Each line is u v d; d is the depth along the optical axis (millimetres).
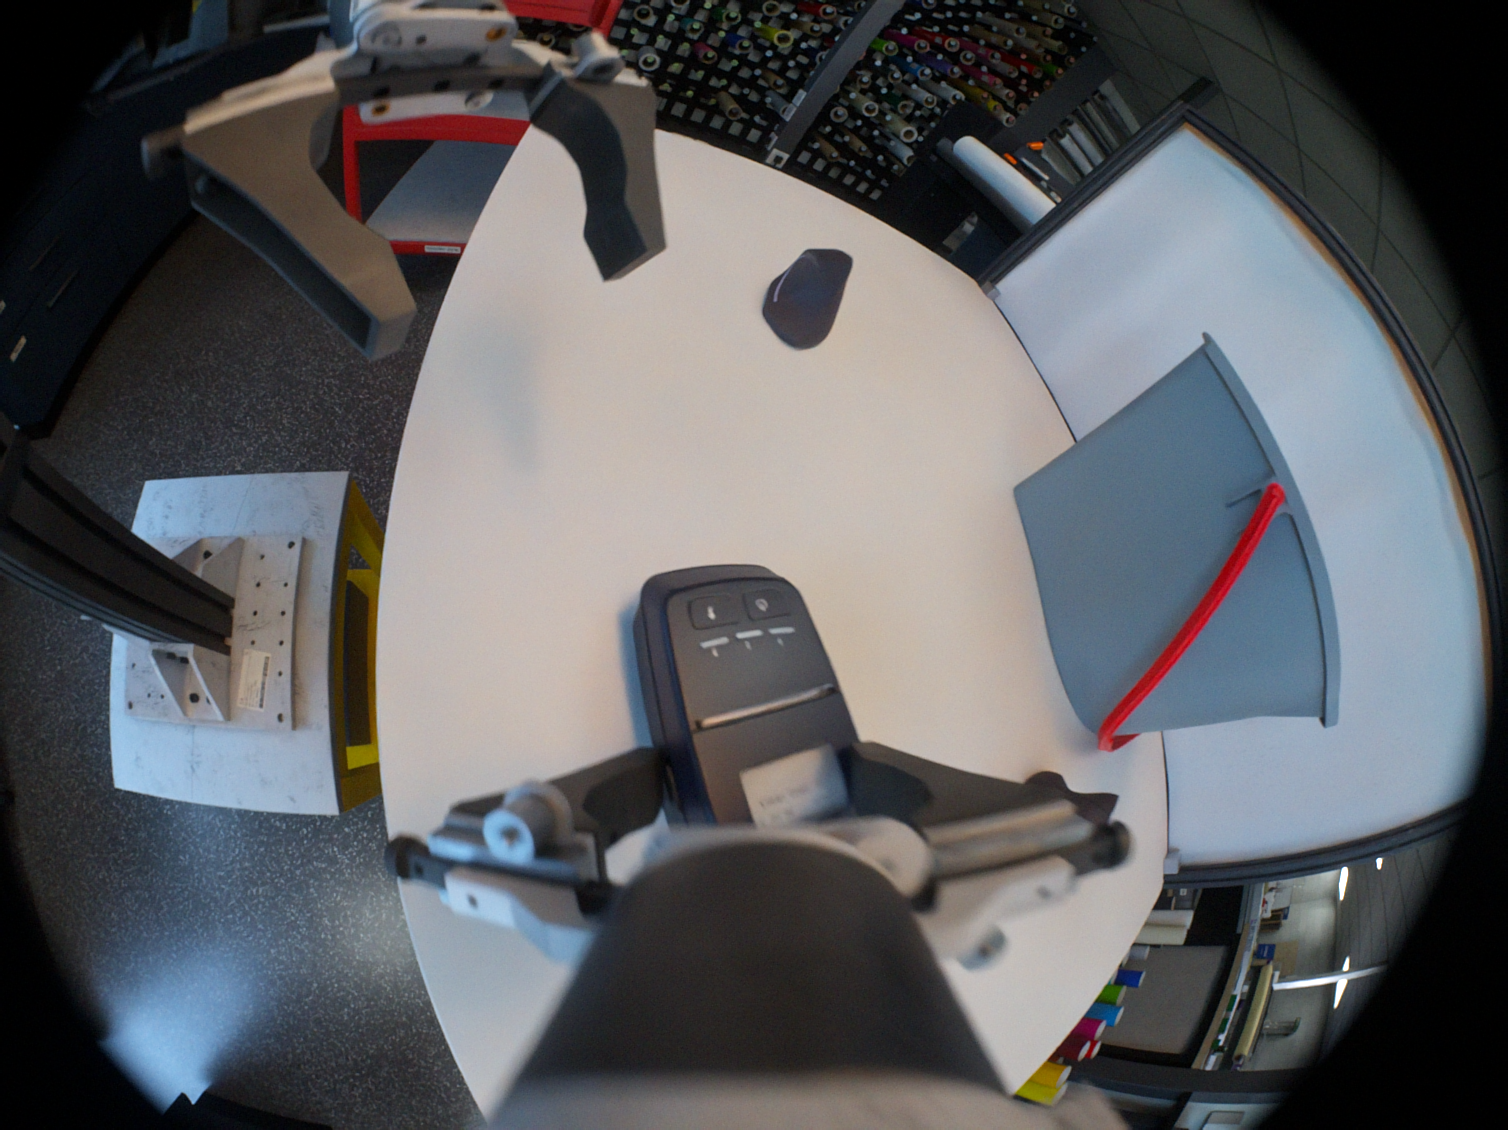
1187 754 421
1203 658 218
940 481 351
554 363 232
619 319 264
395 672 149
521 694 169
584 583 197
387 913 529
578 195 305
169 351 574
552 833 85
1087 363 596
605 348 251
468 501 186
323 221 54
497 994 113
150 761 182
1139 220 419
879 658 253
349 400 830
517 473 201
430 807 136
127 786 152
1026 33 1118
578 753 170
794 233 433
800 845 59
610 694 184
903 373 396
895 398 368
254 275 757
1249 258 262
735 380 286
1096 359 579
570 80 85
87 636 333
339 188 983
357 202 642
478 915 69
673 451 243
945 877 71
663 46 1668
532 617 182
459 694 158
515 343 225
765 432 279
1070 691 335
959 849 74
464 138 599
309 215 51
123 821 267
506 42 65
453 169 956
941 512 334
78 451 362
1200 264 348
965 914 57
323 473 374
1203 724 244
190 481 286
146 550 155
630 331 264
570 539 201
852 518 285
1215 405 204
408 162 1169
